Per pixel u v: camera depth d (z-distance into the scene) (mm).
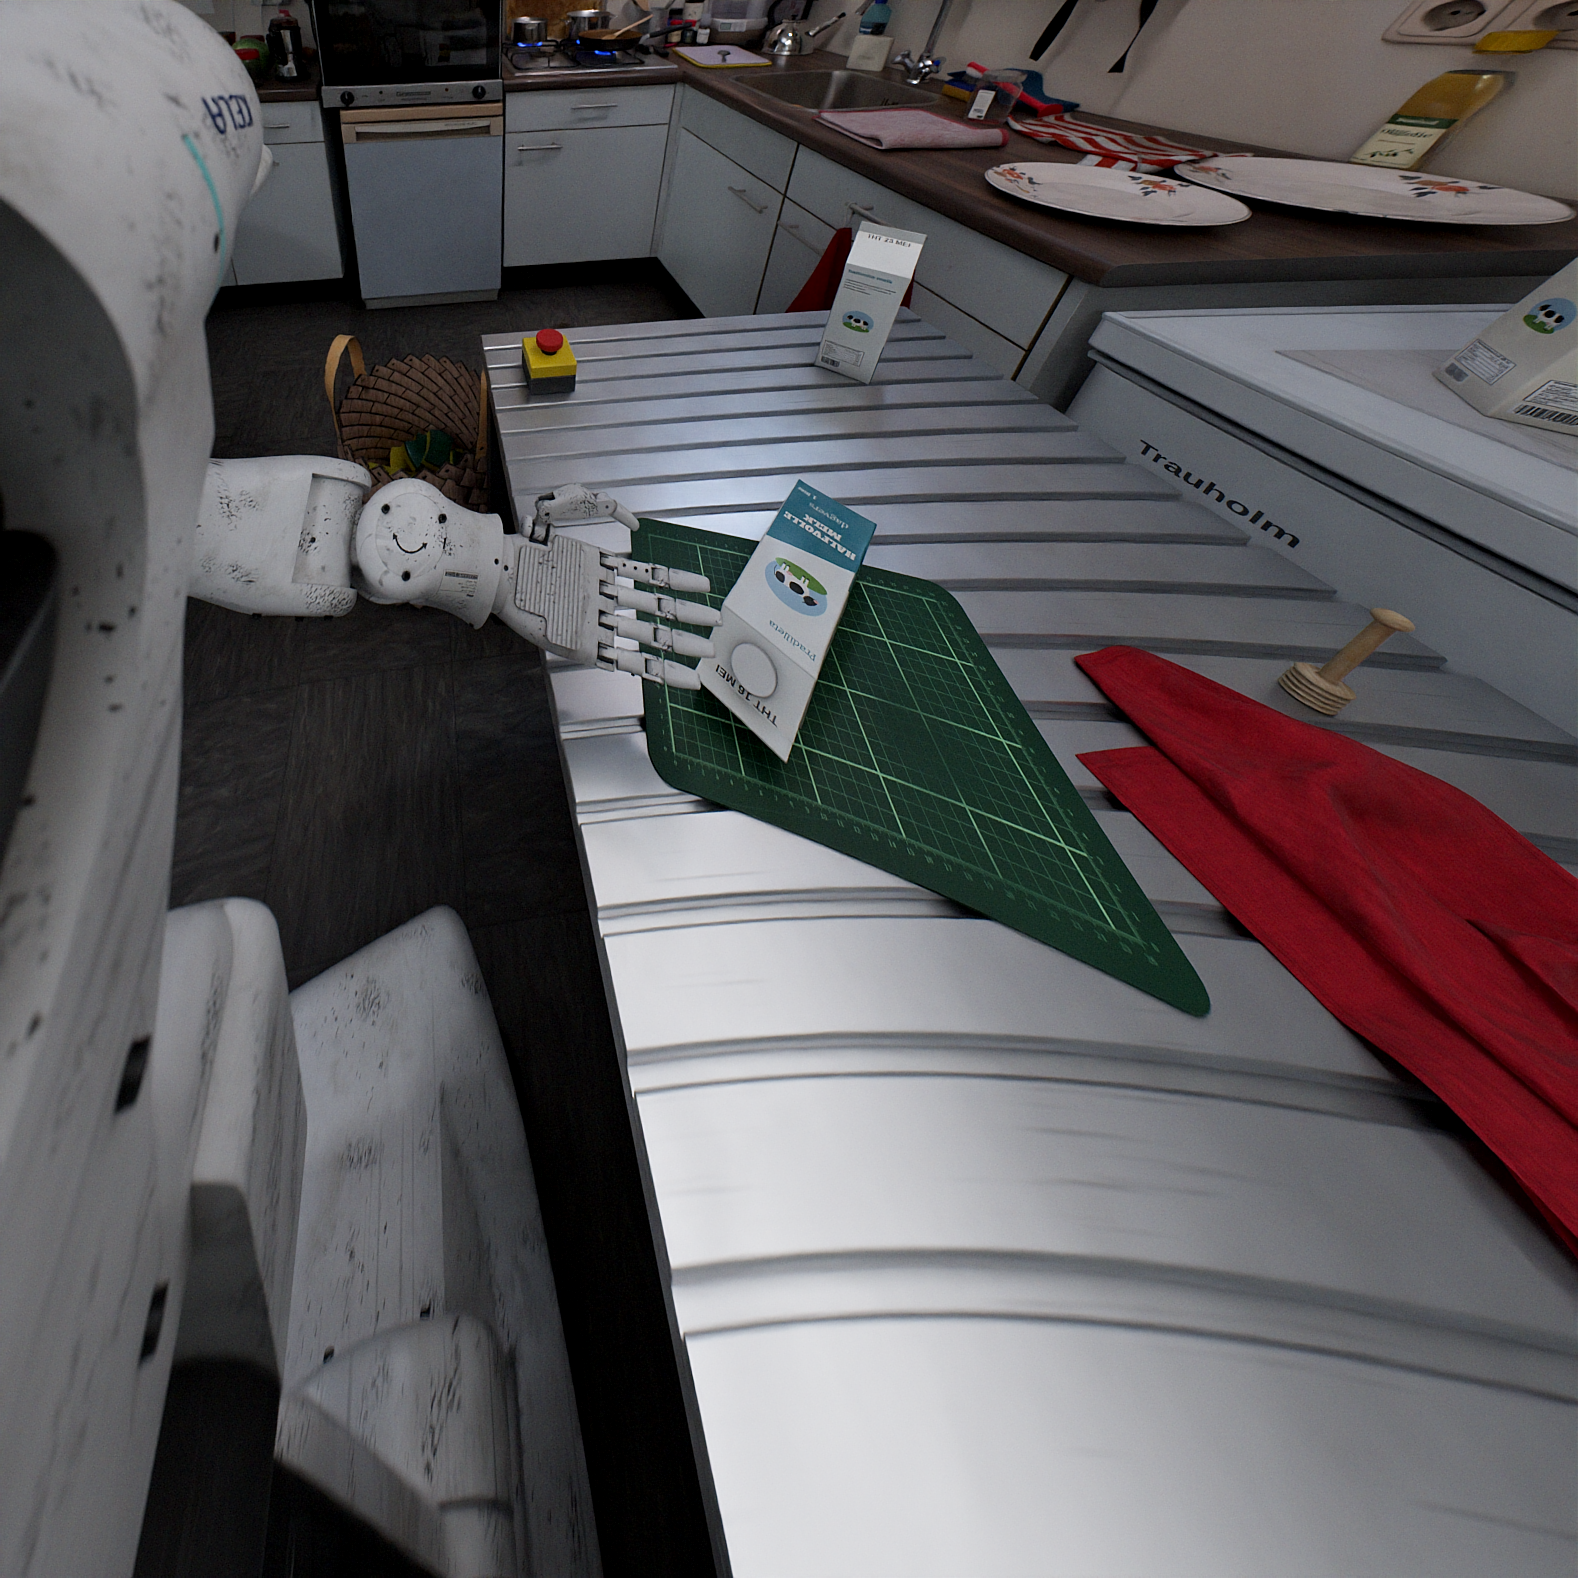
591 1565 535
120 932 112
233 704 1162
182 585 124
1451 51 1045
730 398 841
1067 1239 374
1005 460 761
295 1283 560
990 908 448
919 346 941
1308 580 656
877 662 557
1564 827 531
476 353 2040
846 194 1300
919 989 421
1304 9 1151
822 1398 343
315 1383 466
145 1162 149
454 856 988
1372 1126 416
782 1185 373
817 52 2158
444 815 1025
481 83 1891
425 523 437
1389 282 918
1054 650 579
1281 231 922
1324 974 452
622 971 416
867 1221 369
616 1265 777
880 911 451
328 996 647
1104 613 610
